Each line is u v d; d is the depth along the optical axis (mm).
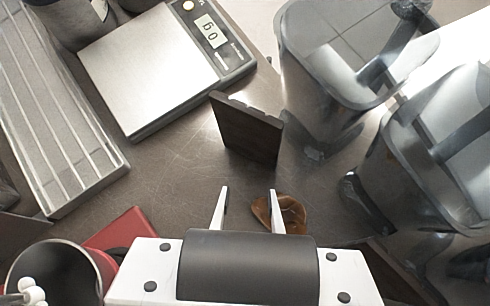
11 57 601
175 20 561
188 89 528
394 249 493
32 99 545
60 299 386
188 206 522
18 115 569
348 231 502
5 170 545
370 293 164
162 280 165
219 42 556
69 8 492
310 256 159
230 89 569
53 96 543
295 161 533
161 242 191
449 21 1430
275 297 153
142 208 524
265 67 577
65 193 501
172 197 527
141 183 534
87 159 513
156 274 168
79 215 526
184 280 153
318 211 511
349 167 527
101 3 544
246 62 546
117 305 152
